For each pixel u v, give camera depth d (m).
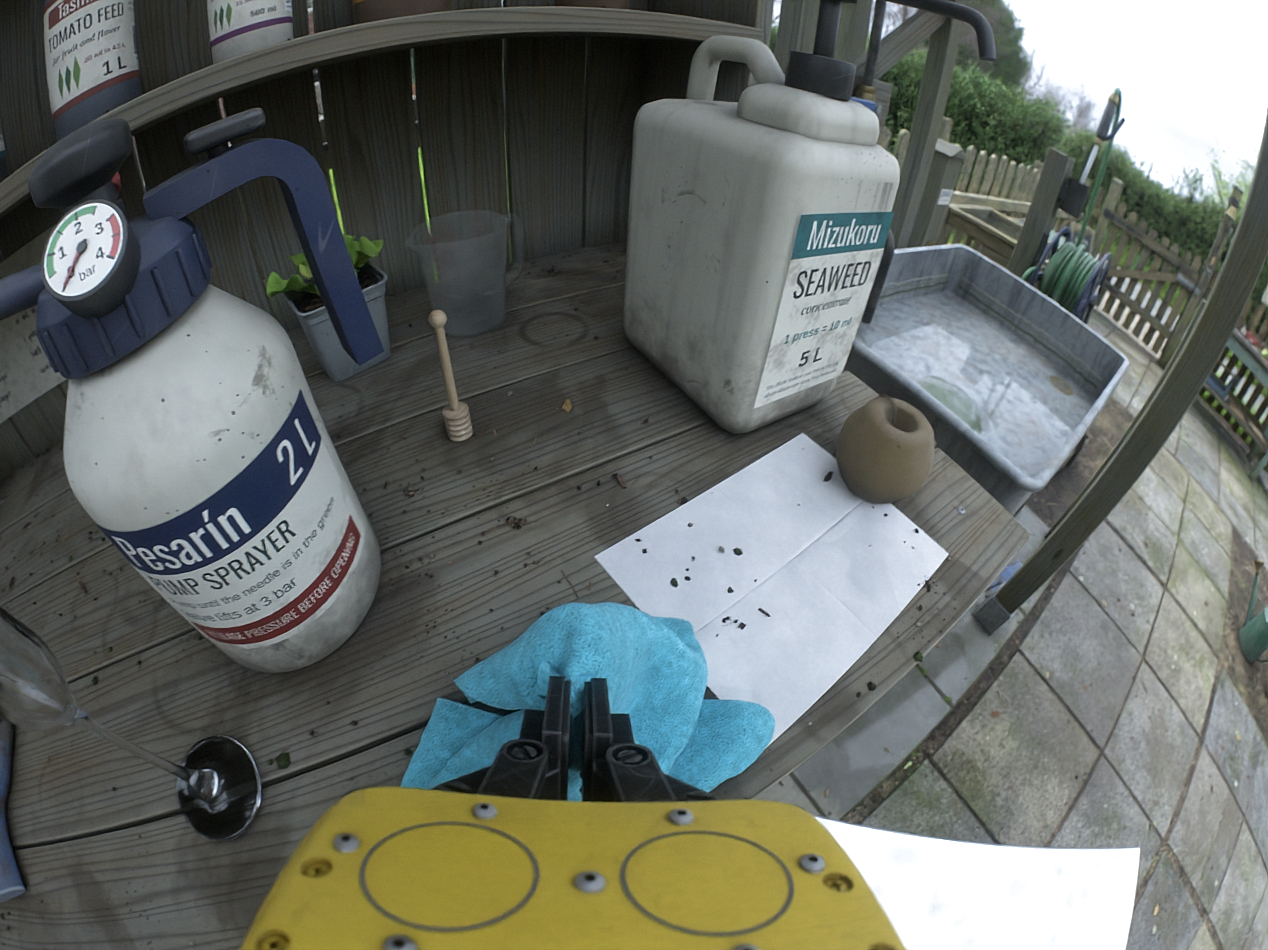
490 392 0.439
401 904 0.051
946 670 1.131
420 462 0.379
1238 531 1.492
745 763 0.232
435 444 0.393
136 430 0.135
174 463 0.145
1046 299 0.776
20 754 0.152
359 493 0.355
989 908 0.229
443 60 0.403
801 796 0.936
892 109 4.117
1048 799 0.849
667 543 0.339
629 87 0.526
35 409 0.333
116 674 0.226
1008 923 0.215
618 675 0.201
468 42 0.400
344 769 0.223
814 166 0.248
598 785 0.117
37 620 0.231
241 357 0.170
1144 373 2.561
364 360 0.246
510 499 0.363
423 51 0.385
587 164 0.581
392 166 0.460
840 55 0.931
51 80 0.117
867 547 0.342
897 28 0.583
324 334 0.399
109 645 0.239
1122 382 2.363
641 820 0.082
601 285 0.584
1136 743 0.892
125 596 0.268
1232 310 0.419
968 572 0.329
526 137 0.516
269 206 0.410
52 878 0.104
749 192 0.276
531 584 0.313
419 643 0.280
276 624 0.221
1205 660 1.025
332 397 0.430
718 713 0.251
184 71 0.255
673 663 0.248
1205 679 0.971
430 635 0.285
